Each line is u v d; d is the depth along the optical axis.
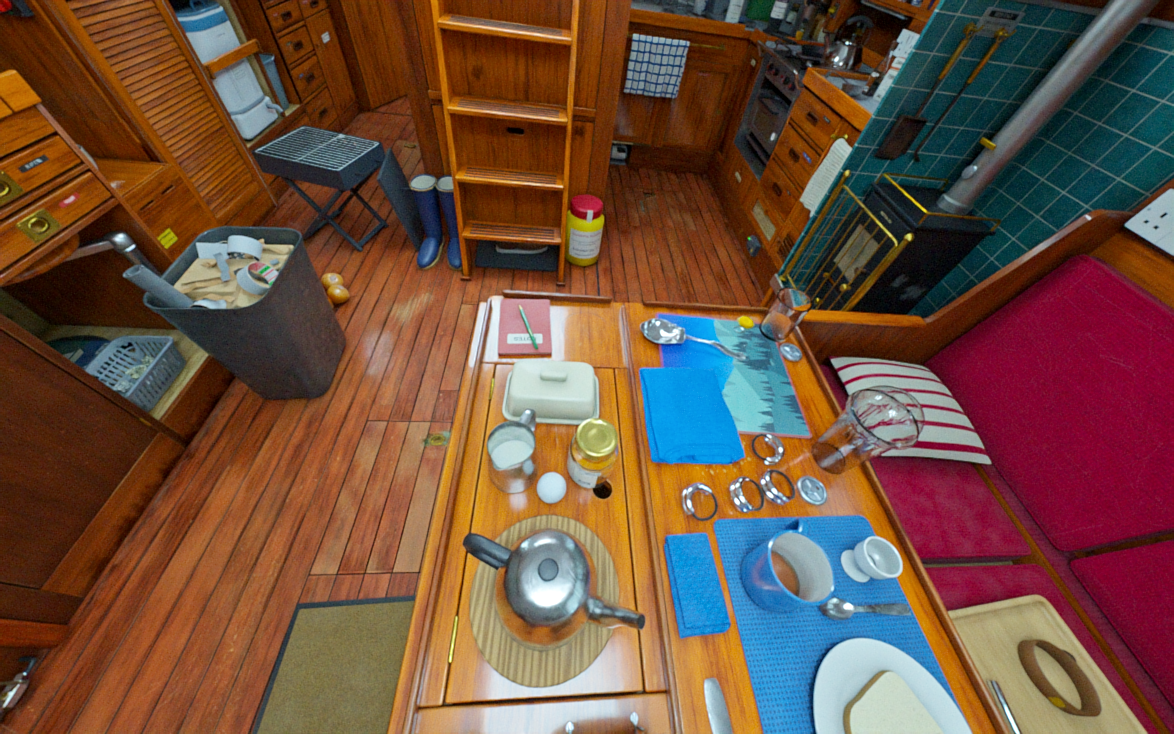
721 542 0.566
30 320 1.325
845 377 1.137
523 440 0.599
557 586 0.400
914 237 1.045
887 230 1.030
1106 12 0.781
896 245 1.000
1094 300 0.902
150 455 1.160
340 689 0.946
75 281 1.242
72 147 0.944
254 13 2.048
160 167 1.488
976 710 0.478
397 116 3.097
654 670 0.465
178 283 1.107
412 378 1.549
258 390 1.352
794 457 0.676
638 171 2.971
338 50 2.729
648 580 0.525
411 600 1.082
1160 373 0.796
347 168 1.672
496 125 1.759
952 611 0.743
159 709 0.898
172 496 1.182
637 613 0.403
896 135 1.101
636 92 2.554
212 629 0.997
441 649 0.454
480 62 1.576
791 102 2.208
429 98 1.665
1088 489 0.877
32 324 1.331
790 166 1.959
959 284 1.348
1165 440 0.780
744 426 0.701
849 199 1.263
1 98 0.816
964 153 1.163
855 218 1.215
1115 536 0.838
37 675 0.910
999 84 1.025
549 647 0.424
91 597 1.010
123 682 0.919
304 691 0.936
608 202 2.615
